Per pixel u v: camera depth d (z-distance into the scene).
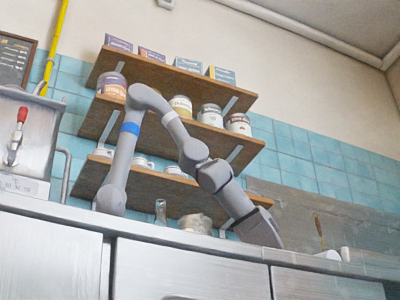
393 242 2.328
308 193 2.249
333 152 2.504
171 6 2.551
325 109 2.686
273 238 1.274
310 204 2.215
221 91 2.071
